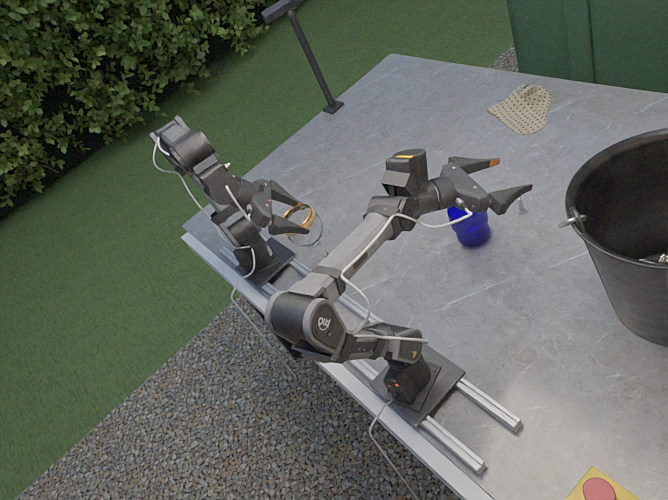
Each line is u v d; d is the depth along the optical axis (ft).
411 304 4.088
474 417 3.319
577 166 4.387
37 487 8.061
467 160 3.540
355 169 5.574
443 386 3.435
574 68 5.689
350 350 2.751
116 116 15.364
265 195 3.785
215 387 7.992
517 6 5.730
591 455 2.942
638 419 2.974
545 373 3.334
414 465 6.065
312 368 7.517
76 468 8.006
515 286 3.839
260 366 7.919
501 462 3.089
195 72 15.744
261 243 4.788
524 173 4.567
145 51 14.843
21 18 12.989
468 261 4.156
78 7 14.020
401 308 4.100
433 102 5.837
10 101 13.949
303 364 7.627
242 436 7.224
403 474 6.047
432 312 3.963
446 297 4.005
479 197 3.186
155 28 14.851
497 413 3.211
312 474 6.470
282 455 6.797
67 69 14.239
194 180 4.536
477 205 3.212
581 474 2.901
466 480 3.107
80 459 8.093
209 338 8.750
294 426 7.007
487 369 3.496
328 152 5.997
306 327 2.399
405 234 4.629
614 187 3.252
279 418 7.181
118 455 7.855
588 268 3.714
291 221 3.796
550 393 3.242
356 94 6.626
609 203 3.286
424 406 3.394
